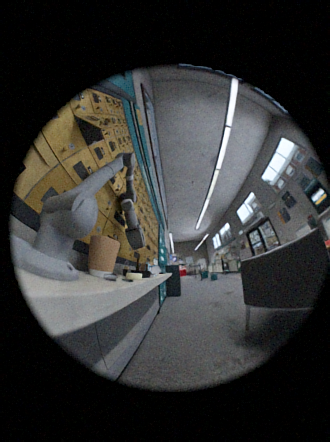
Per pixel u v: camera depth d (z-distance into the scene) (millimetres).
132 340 233
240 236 4533
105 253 184
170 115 1324
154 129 1235
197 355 191
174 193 4501
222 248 6882
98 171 140
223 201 5034
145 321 483
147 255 886
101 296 57
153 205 1344
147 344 316
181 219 6826
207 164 2980
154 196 1447
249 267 503
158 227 1679
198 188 4208
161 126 1659
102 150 224
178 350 263
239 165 2732
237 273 3708
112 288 86
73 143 84
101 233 290
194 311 960
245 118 870
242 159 2429
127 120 306
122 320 259
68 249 70
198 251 10936
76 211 69
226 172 3205
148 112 652
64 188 115
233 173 3182
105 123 121
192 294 1915
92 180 122
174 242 11588
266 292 289
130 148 472
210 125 1526
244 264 562
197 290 2262
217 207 5592
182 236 9979
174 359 175
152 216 1245
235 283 1989
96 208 120
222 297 1275
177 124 1614
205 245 11258
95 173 132
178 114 1293
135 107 293
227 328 405
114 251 213
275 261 299
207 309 945
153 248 1170
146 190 969
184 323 669
